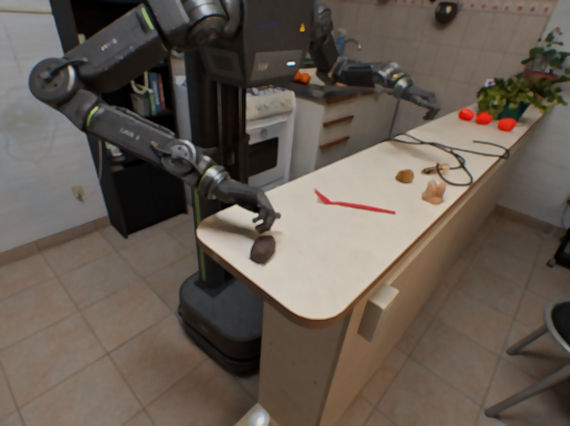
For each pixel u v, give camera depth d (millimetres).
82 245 1880
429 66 2538
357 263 592
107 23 1589
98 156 1723
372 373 1251
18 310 1474
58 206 1789
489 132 1388
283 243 624
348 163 981
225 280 1348
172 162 570
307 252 607
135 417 1140
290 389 915
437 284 1703
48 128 1599
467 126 1442
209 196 585
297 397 903
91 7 1516
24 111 1501
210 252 604
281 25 765
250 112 1724
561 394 1339
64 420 1115
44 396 1175
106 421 1123
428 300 1728
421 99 912
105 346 1359
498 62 2235
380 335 1001
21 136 1533
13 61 1400
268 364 953
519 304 1758
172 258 1847
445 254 1388
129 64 623
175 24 596
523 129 1474
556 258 2141
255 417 403
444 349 1478
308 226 680
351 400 1145
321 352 738
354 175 912
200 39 646
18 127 1509
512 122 1383
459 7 2271
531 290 1858
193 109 940
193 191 1094
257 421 399
